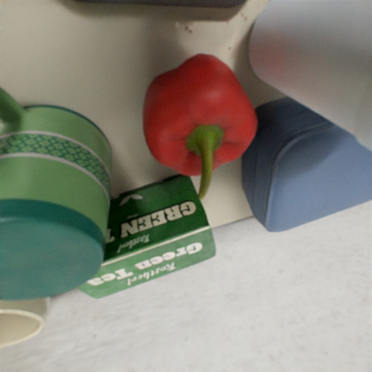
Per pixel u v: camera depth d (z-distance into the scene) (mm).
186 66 133
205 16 151
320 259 291
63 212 104
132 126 191
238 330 245
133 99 176
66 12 132
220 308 263
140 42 152
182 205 206
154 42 154
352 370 210
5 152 116
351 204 239
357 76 86
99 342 253
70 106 167
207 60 129
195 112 123
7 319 217
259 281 280
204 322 255
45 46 140
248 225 343
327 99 104
